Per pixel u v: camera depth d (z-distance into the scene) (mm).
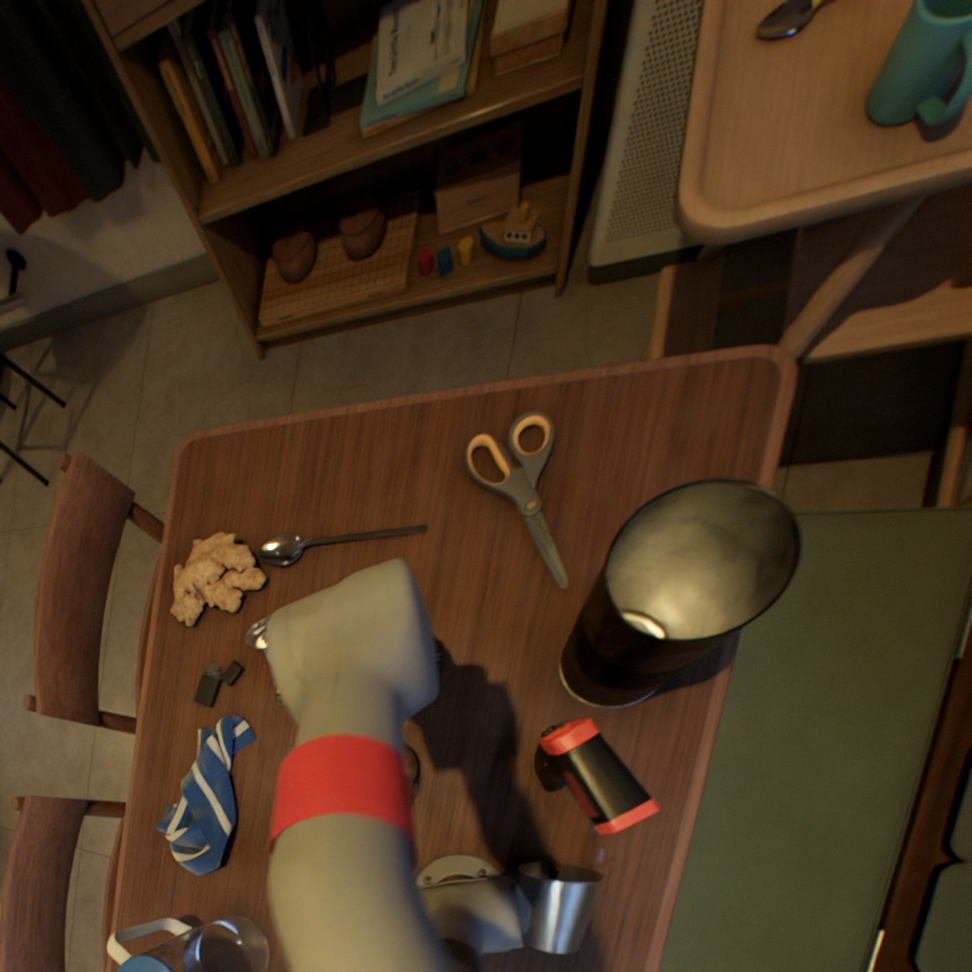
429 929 111
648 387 446
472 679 521
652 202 877
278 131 943
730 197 414
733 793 648
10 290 1461
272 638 213
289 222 1158
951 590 555
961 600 553
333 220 1188
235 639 637
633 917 468
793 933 625
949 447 744
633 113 767
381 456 551
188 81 884
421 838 549
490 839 519
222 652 645
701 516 309
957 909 515
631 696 426
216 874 660
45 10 865
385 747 138
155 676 691
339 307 1215
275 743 618
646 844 462
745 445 418
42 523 1770
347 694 164
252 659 627
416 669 188
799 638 613
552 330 1087
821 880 612
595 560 470
